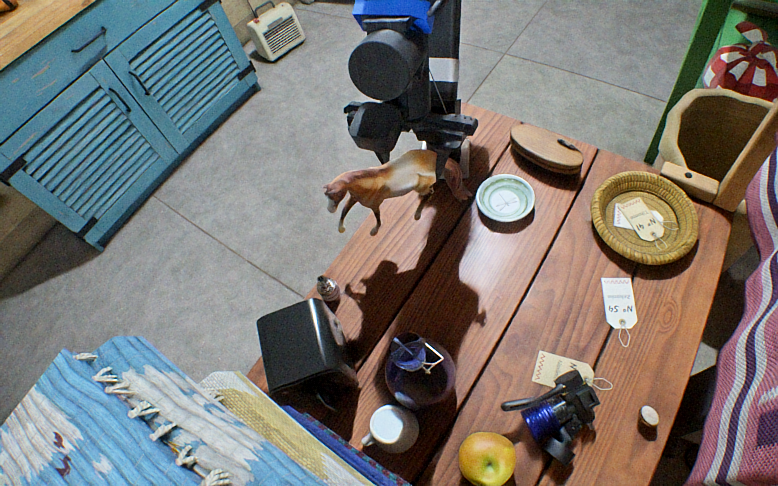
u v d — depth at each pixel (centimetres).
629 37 169.3
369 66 39.5
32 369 127.8
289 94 181.9
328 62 190.2
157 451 19.4
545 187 72.2
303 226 141.6
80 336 132.1
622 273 61.6
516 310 62.5
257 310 127.3
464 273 66.0
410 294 66.5
